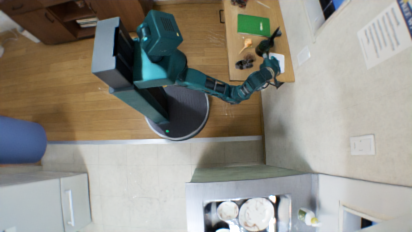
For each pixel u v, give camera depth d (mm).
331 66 725
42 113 1690
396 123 428
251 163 1737
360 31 528
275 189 880
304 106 994
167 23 544
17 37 1792
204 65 1837
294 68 1075
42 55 1776
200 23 1901
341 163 687
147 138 1720
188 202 854
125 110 1743
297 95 1068
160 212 1638
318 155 864
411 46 355
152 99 1012
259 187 878
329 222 727
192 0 1899
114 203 1623
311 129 930
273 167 1382
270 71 790
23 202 829
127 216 1614
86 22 1648
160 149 1714
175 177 1688
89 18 1597
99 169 1657
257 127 1783
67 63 1777
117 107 1743
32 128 1491
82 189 1492
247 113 1795
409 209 363
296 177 892
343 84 661
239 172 1226
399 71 404
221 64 1847
